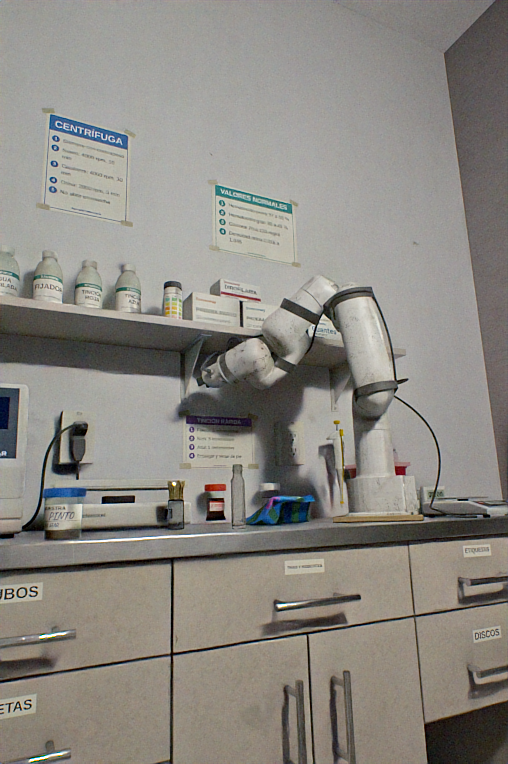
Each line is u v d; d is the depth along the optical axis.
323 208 1.676
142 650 0.706
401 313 1.731
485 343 1.863
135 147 1.420
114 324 1.132
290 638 0.803
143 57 1.493
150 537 0.730
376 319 1.047
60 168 1.311
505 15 1.885
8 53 1.316
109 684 0.679
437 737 1.255
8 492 0.814
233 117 1.592
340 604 0.853
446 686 0.911
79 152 1.343
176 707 0.709
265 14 1.746
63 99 1.356
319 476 1.457
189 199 1.461
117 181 1.373
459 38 2.080
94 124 1.378
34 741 0.630
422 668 0.897
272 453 1.407
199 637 0.743
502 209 1.838
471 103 2.000
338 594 0.839
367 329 1.034
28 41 1.347
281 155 1.645
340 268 1.654
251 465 1.370
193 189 1.474
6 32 1.325
